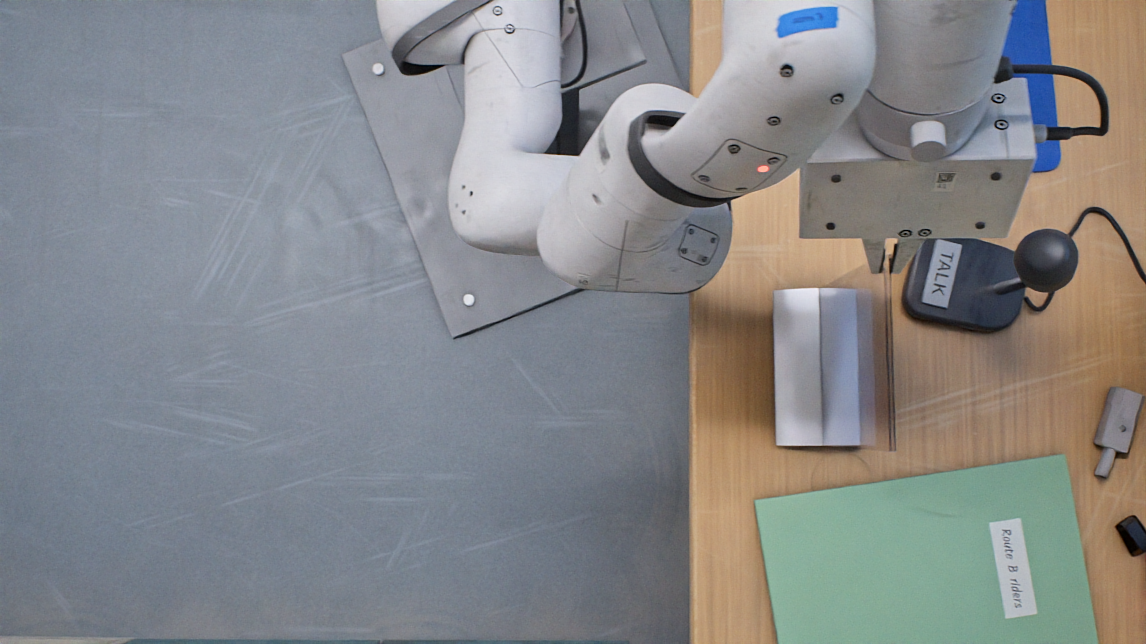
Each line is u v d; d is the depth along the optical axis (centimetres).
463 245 172.2
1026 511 96.6
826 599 96.1
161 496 171.0
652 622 169.8
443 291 171.8
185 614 169.9
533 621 169.8
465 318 171.5
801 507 96.6
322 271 173.2
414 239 172.3
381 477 171.2
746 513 97.4
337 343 172.5
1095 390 98.1
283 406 171.9
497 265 172.0
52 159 174.3
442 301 171.7
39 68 175.3
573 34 117.5
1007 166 61.0
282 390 172.0
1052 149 99.0
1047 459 96.9
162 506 170.9
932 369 98.2
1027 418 97.9
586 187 67.8
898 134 59.2
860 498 96.7
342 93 175.0
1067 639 95.9
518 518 170.8
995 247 96.9
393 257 173.4
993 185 62.6
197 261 173.3
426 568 170.3
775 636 96.7
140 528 170.7
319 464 171.3
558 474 171.2
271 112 174.8
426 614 169.9
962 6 50.5
